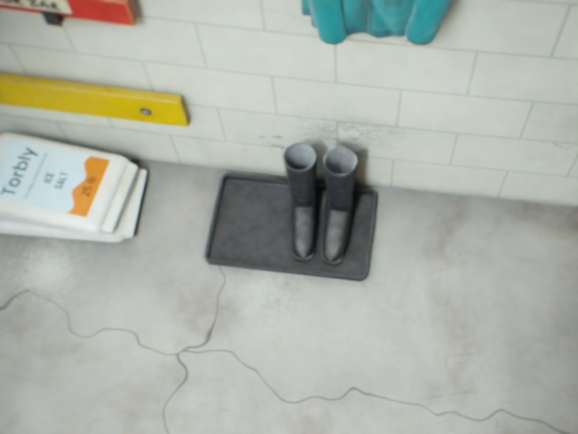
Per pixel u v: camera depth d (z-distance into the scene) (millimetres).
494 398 2683
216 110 2691
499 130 2596
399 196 3001
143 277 2865
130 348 2756
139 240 2925
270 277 2864
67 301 2828
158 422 2652
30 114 2876
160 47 2428
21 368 2729
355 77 2433
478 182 2906
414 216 2966
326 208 2974
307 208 2865
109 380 2710
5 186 2808
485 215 2967
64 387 2702
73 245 2916
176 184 3022
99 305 2821
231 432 2637
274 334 2775
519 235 2933
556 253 2903
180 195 3002
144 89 2638
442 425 2646
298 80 2482
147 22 2333
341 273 2864
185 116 2693
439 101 2491
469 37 2216
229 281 2858
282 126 2727
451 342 2763
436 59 2314
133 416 2660
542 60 2269
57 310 2814
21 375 2720
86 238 2880
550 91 2388
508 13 2118
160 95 2629
